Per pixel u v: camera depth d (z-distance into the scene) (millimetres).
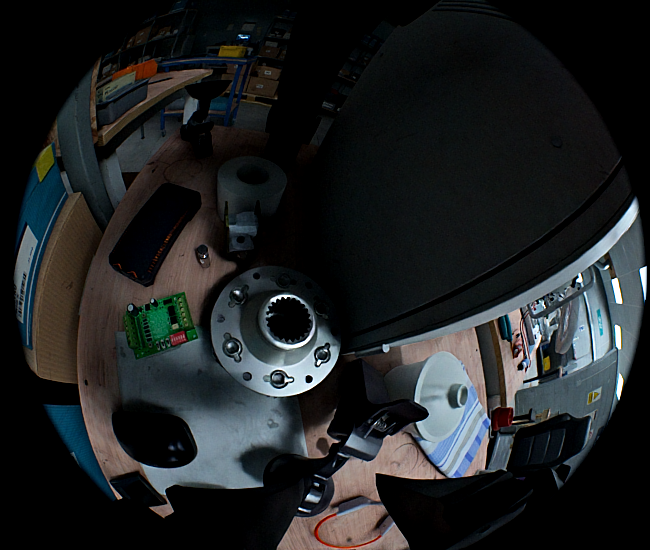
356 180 196
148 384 116
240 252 205
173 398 124
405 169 130
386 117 149
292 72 117
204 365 156
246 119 1788
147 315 135
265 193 209
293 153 307
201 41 1472
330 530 88
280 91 152
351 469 155
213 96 176
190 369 147
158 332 135
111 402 77
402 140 132
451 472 172
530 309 232
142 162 961
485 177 74
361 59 2713
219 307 147
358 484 145
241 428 141
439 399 147
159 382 124
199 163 259
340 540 75
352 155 207
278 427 157
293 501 51
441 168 101
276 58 2503
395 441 193
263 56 2373
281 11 1332
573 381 817
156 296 159
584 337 1743
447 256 99
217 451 116
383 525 99
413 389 157
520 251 60
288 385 143
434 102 96
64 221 64
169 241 176
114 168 169
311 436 164
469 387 267
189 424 119
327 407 188
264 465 128
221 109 1192
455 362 190
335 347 177
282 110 194
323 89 141
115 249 133
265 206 220
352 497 131
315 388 194
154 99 165
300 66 107
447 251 99
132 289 145
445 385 156
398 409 114
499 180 66
